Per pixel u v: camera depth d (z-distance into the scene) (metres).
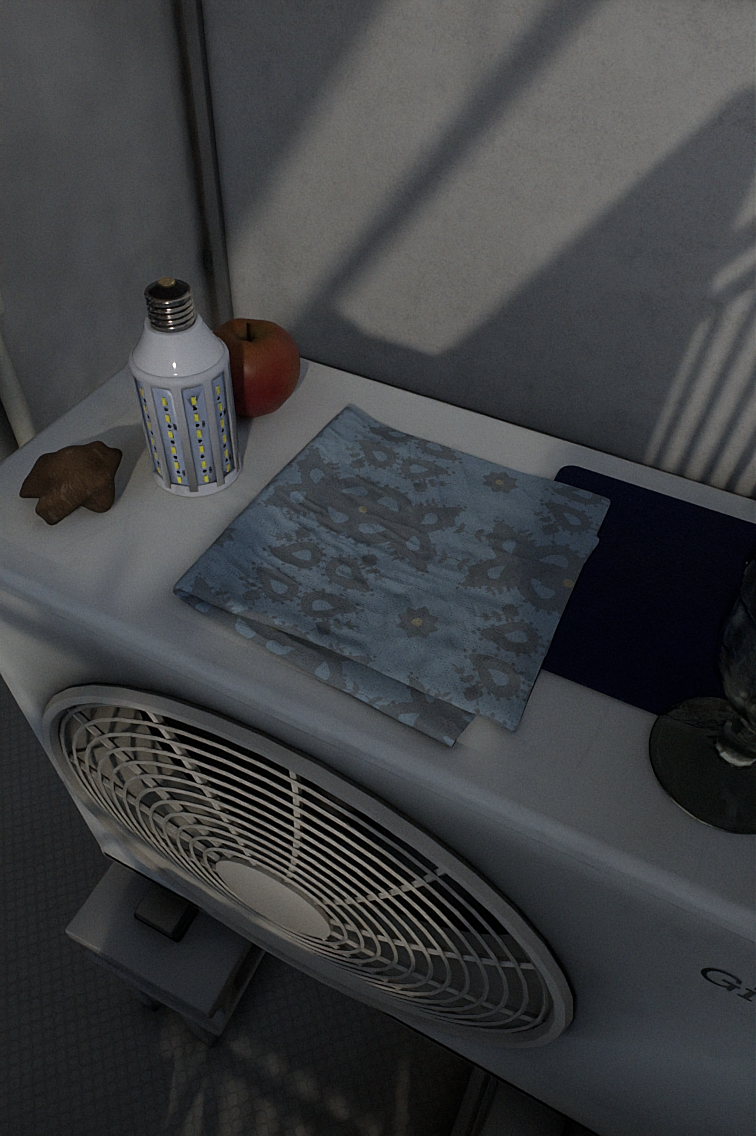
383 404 0.581
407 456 0.534
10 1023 1.060
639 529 0.495
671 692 0.413
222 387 0.465
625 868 0.357
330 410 0.574
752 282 1.373
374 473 0.521
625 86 1.263
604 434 1.721
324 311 1.844
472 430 0.563
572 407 1.712
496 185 1.462
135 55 1.473
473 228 1.539
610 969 0.448
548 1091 0.690
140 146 1.569
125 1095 1.009
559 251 1.492
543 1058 0.629
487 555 0.472
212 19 1.497
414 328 1.761
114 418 0.562
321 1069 1.033
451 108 1.406
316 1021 1.070
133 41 1.457
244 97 1.573
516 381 1.733
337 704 0.406
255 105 1.574
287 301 1.874
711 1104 0.521
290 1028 1.064
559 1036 0.573
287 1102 1.008
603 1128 0.688
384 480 0.517
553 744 0.394
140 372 0.444
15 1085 1.013
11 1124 0.986
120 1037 1.052
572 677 0.418
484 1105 0.833
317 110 1.522
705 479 1.681
